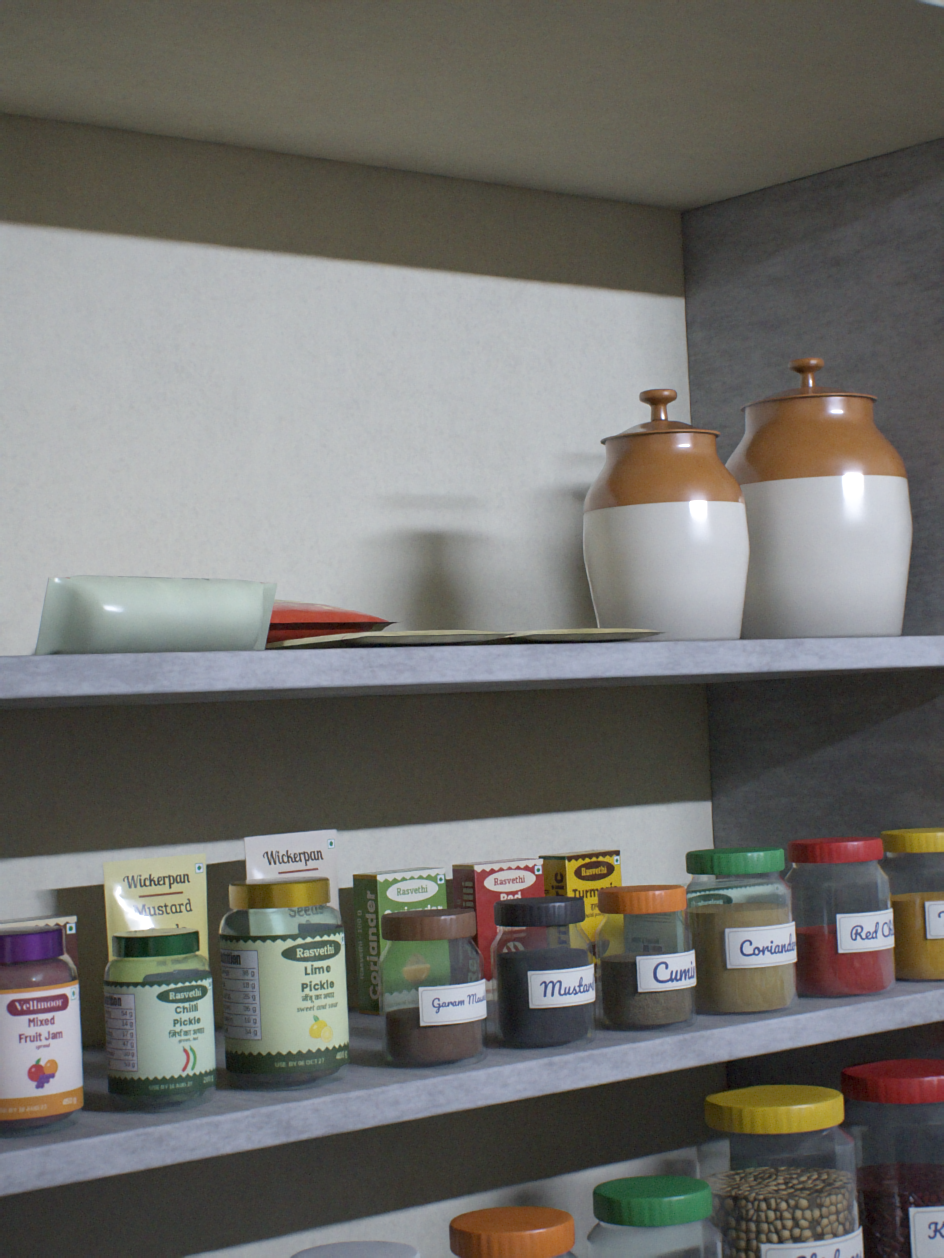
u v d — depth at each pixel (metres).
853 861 1.809
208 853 1.826
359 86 1.721
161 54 1.616
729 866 1.736
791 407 1.888
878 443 1.887
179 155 1.849
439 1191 1.951
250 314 1.883
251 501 1.872
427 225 2.007
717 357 2.170
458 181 2.033
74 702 1.536
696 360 2.192
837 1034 1.748
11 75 1.649
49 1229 1.717
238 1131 1.403
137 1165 1.357
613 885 2.008
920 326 1.984
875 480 1.868
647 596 1.750
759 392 2.130
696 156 1.989
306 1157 1.868
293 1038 1.470
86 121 1.781
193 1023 1.418
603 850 2.016
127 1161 1.353
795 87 1.784
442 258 2.016
